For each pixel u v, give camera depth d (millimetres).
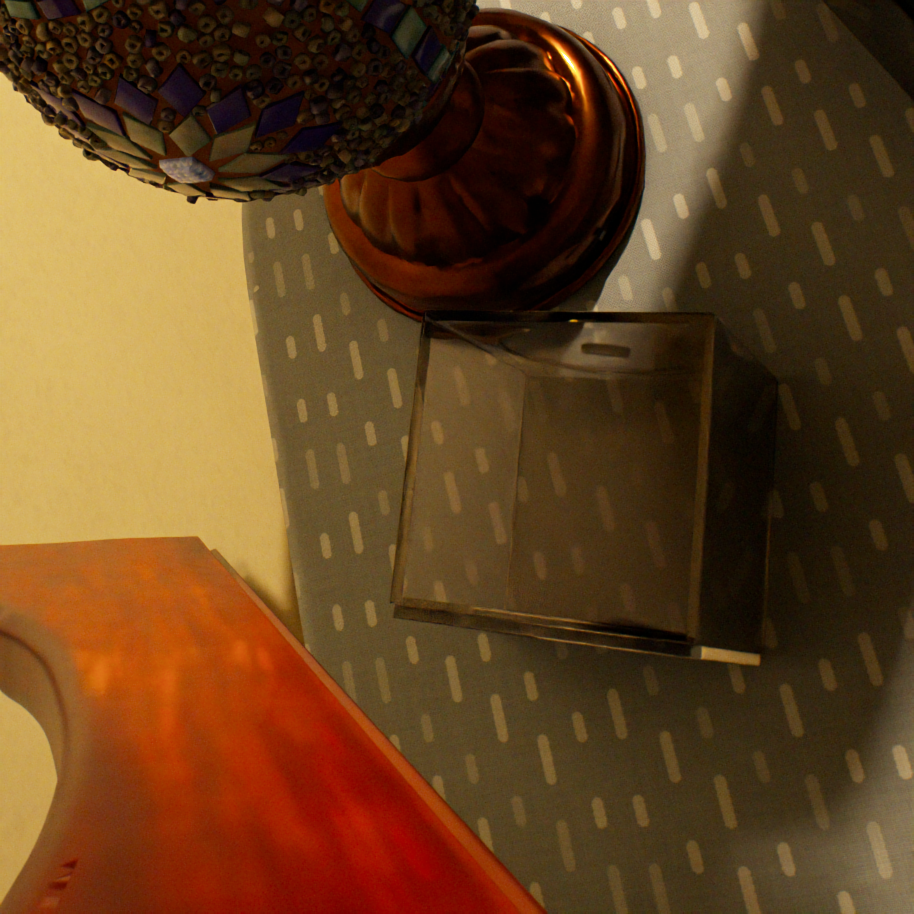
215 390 747
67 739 90
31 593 159
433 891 57
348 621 417
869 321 361
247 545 717
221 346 771
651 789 354
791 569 352
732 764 345
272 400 458
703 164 400
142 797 73
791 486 359
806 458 359
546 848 364
